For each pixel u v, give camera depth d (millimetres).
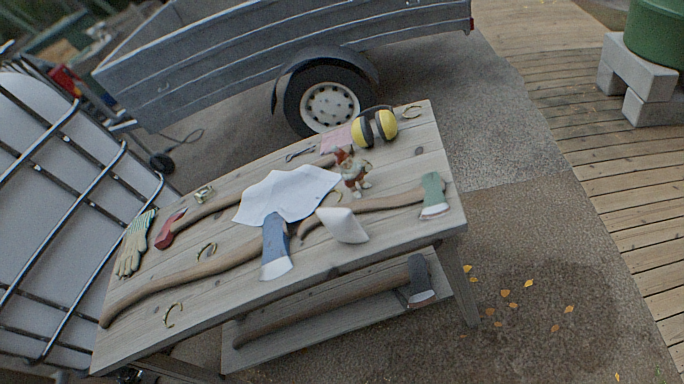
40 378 982
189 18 1306
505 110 1808
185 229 687
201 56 987
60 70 1082
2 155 422
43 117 479
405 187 712
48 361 703
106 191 744
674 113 1724
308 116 1452
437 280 1142
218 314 593
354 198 703
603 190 1570
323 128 1555
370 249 649
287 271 630
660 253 1439
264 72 1221
